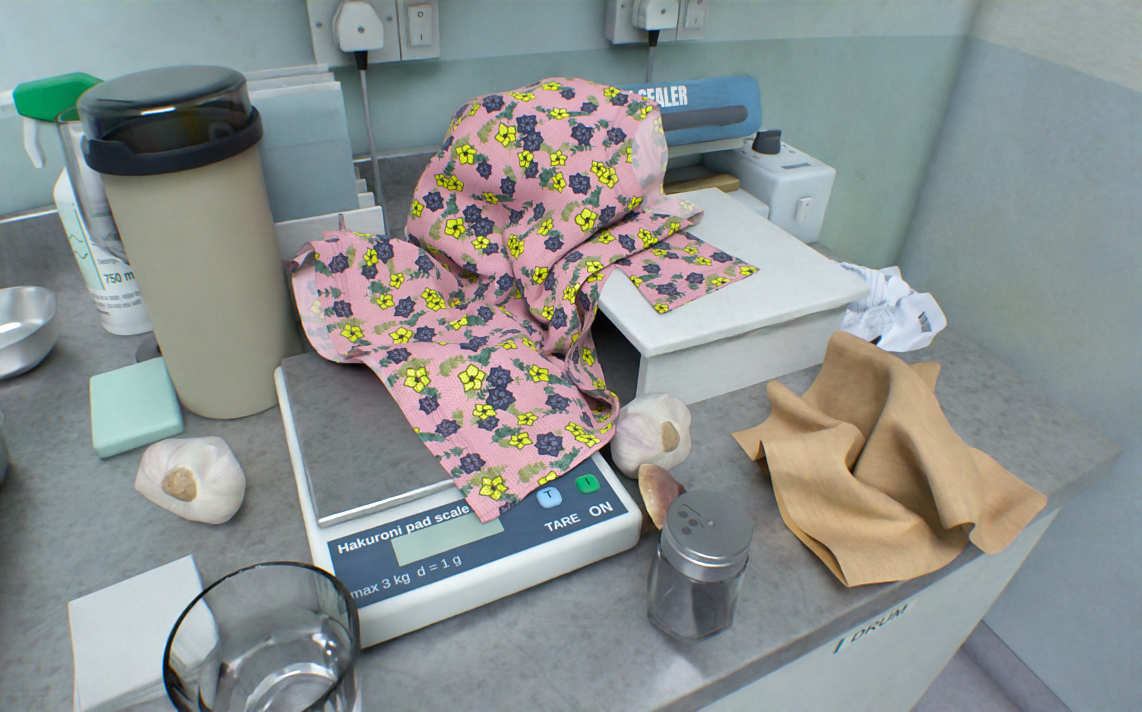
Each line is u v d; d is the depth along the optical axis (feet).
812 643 1.322
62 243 2.069
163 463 1.355
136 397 1.675
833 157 3.466
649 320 1.650
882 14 3.080
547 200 1.848
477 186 1.900
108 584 1.291
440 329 1.750
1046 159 3.194
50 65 1.840
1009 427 1.770
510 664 1.210
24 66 1.807
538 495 1.353
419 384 1.509
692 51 2.768
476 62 2.415
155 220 1.362
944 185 3.779
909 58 3.311
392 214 2.531
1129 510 3.153
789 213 2.378
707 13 2.594
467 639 1.246
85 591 1.273
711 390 1.812
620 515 1.332
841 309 1.866
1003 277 3.572
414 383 1.506
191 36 1.976
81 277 2.154
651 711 1.150
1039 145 3.209
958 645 2.325
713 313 1.685
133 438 1.575
